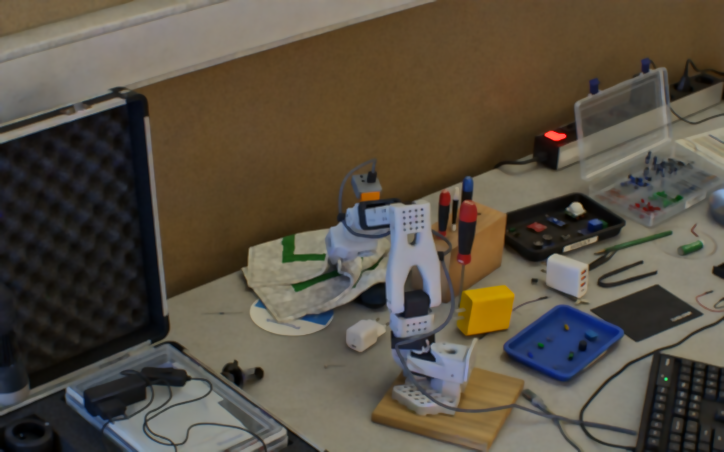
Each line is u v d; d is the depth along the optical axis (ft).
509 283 7.561
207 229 7.568
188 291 7.354
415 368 6.540
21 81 6.227
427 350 6.530
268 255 7.547
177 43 6.722
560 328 7.209
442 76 8.327
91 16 6.494
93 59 6.439
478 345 7.066
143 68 6.647
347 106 7.906
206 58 6.874
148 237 6.277
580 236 7.993
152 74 6.696
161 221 7.334
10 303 5.723
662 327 7.257
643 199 8.323
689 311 7.394
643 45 9.540
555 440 6.454
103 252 6.198
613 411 6.655
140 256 6.350
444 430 6.405
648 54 9.618
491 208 7.601
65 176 5.961
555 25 8.837
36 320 6.076
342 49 7.713
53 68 6.313
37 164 5.899
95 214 6.156
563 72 9.071
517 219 8.062
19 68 6.194
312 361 6.889
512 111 8.879
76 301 6.194
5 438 5.766
